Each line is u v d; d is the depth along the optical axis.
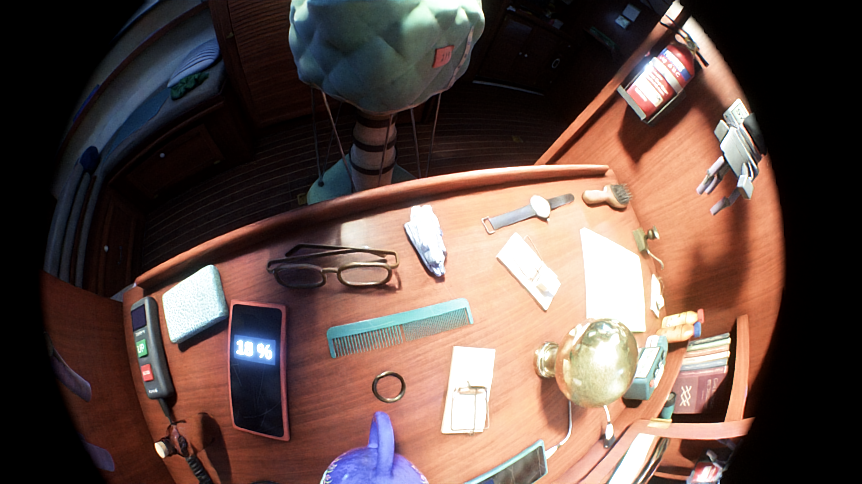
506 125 1.587
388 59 0.261
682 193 0.256
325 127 1.257
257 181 1.079
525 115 1.718
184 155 0.747
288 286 0.223
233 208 1.012
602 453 0.201
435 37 0.245
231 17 0.342
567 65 1.489
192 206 0.958
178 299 0.175
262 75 0.755
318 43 0.257
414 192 0.270
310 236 0.249
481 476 0.198
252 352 0.194
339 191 0.949
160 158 0.635
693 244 0.254
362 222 0.265
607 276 0.310
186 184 0.931
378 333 0.235
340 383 0.213
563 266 0.305
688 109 0.140
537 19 0.957
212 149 0.845
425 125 1.399
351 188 0.933
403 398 0.220
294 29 0.246
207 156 0.865
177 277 0.199
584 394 0.151
